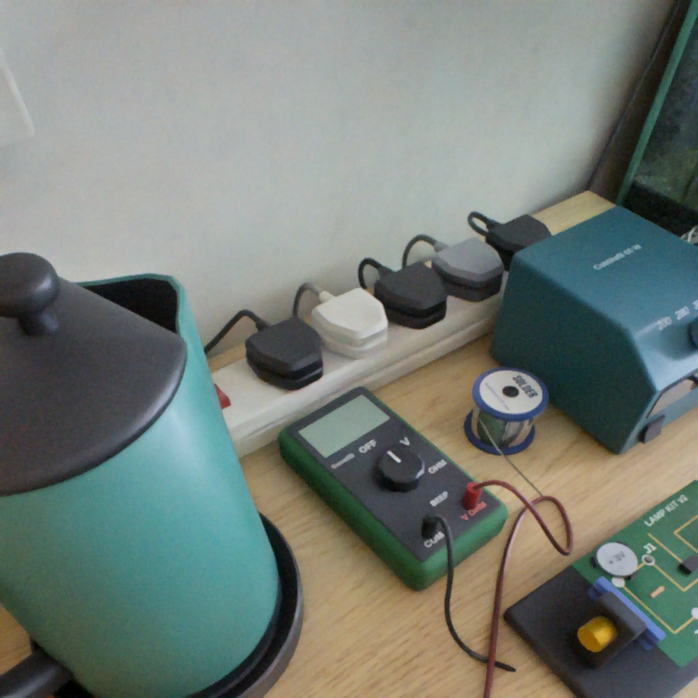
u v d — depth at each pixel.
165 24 0.309
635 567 0.286
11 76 0.263
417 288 0.411
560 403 0.407
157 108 0.334
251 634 0.285
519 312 0.397
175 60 0.323
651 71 0.537
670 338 0.344
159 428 0.173
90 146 0.329
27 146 0.313
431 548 0.323
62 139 0.319
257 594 0.276
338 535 0.367
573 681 0.301
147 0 0.298
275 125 0.379
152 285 0.215
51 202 0.338
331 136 0.406
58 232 0.351
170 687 0.270
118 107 0.323
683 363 0.346
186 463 0.191
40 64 0.292
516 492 0.308
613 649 0.279
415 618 0.335
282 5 0.333
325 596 0.344
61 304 0.187
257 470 0.398
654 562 0.290
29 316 0.170
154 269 0.402
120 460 0.166
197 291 0.433
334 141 0.410
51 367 0.169
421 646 0.326
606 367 0.359
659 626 0.272
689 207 0.552
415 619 0.335
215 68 0.336
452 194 0.506
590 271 0.366
